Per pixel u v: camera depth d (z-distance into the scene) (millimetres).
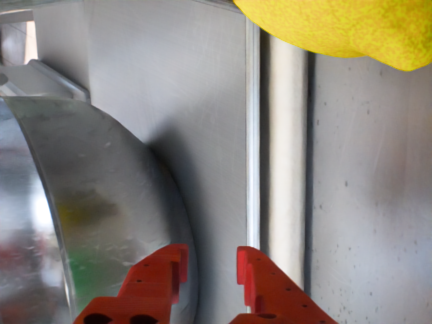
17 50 4166
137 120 425
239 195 339
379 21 222
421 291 293
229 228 352
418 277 294
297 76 323
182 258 258
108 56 448
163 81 389
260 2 231
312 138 339
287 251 344
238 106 328
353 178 319
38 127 352
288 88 323
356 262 326
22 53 4091
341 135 321
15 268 475
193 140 370
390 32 223
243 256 257
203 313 390
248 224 338
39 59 673
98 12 450
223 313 371
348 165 320
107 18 440
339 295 340
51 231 479
